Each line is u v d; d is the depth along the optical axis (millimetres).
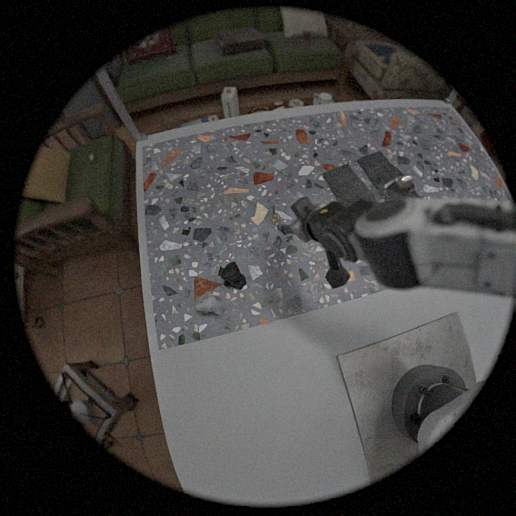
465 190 608
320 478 377
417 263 129
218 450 395
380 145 651
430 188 604
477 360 450
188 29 1538
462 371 434
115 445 1055
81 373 1073
